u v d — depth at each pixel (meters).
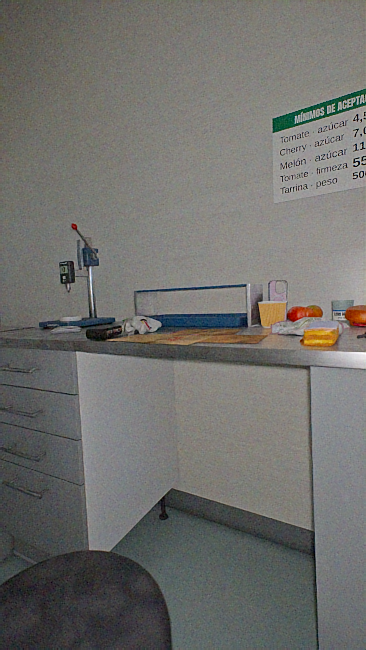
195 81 1.350
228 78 1.283
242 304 1.337
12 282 2.067
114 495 1.181
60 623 0.490
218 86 1.305
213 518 1.497
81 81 1.643
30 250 1.954
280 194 1.221
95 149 1.640
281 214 1.230
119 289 1.648
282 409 1.296
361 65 1.071
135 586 0.542
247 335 0.867
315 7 1.121
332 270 1.163
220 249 1.362
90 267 1.519
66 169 1.750
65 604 0.518
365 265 1.112
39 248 1.914
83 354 1.054
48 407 1.093
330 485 0.672
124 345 0.855
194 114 1.365
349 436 0.646
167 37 1.394
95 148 1.640
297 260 1.217
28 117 1.853
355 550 0.661
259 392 1.336
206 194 1.371
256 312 1.151
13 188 1.976
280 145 1.207
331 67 1.112
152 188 1.498
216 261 1.376
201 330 1.046
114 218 1.622
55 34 1.696
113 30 1.523
